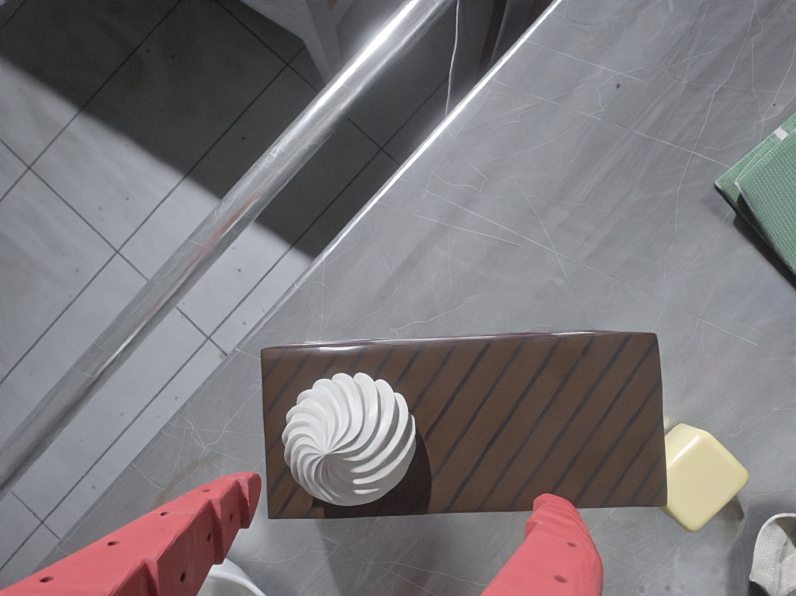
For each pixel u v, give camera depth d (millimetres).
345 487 117
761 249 175
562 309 177
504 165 178
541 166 177
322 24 826
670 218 176
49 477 1081
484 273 178
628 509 175
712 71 176
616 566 175
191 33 1082
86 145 1087
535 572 67
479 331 178
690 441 159
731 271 175
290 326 180
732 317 175
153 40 1084
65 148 1088
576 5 178
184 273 197
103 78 1087
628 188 176
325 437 111
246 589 171
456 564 177
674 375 175
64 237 1086
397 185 179
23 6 1096
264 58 1076
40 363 1085
